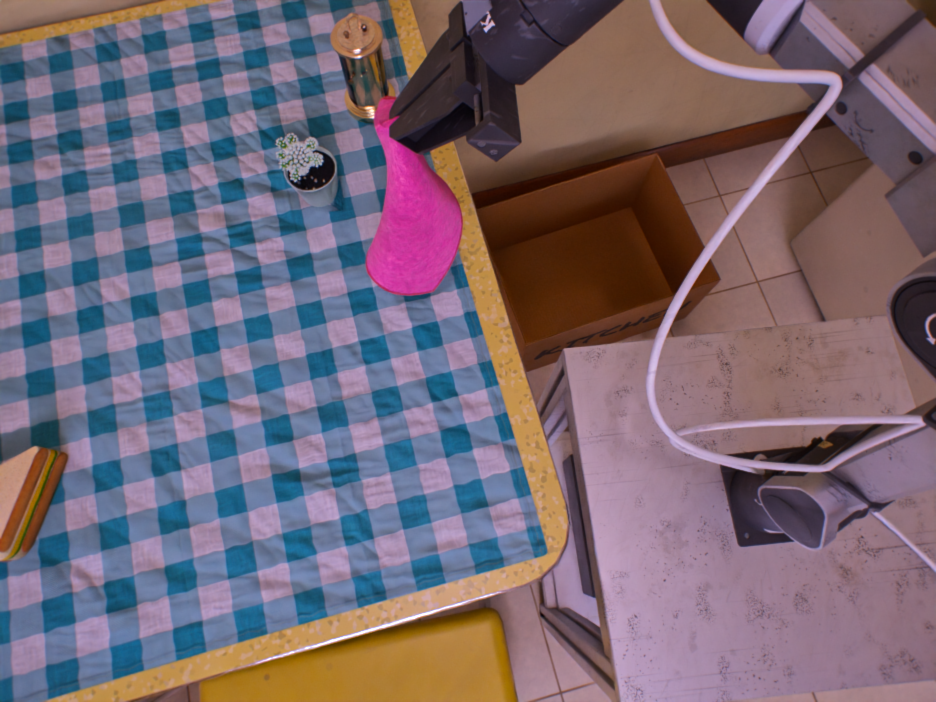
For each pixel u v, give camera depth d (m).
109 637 0.584
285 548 0.604
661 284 1.472
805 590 0.625
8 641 0.585
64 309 0.677
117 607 0.592
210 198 0.713
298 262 0.689
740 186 1.547
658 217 1.407
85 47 0.774
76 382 0.654
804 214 1.523
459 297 0.675
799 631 0.614
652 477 0.658
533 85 1.160
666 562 0.634
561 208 1.411
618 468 0.661
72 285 0.685
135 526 0.612
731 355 0.694
